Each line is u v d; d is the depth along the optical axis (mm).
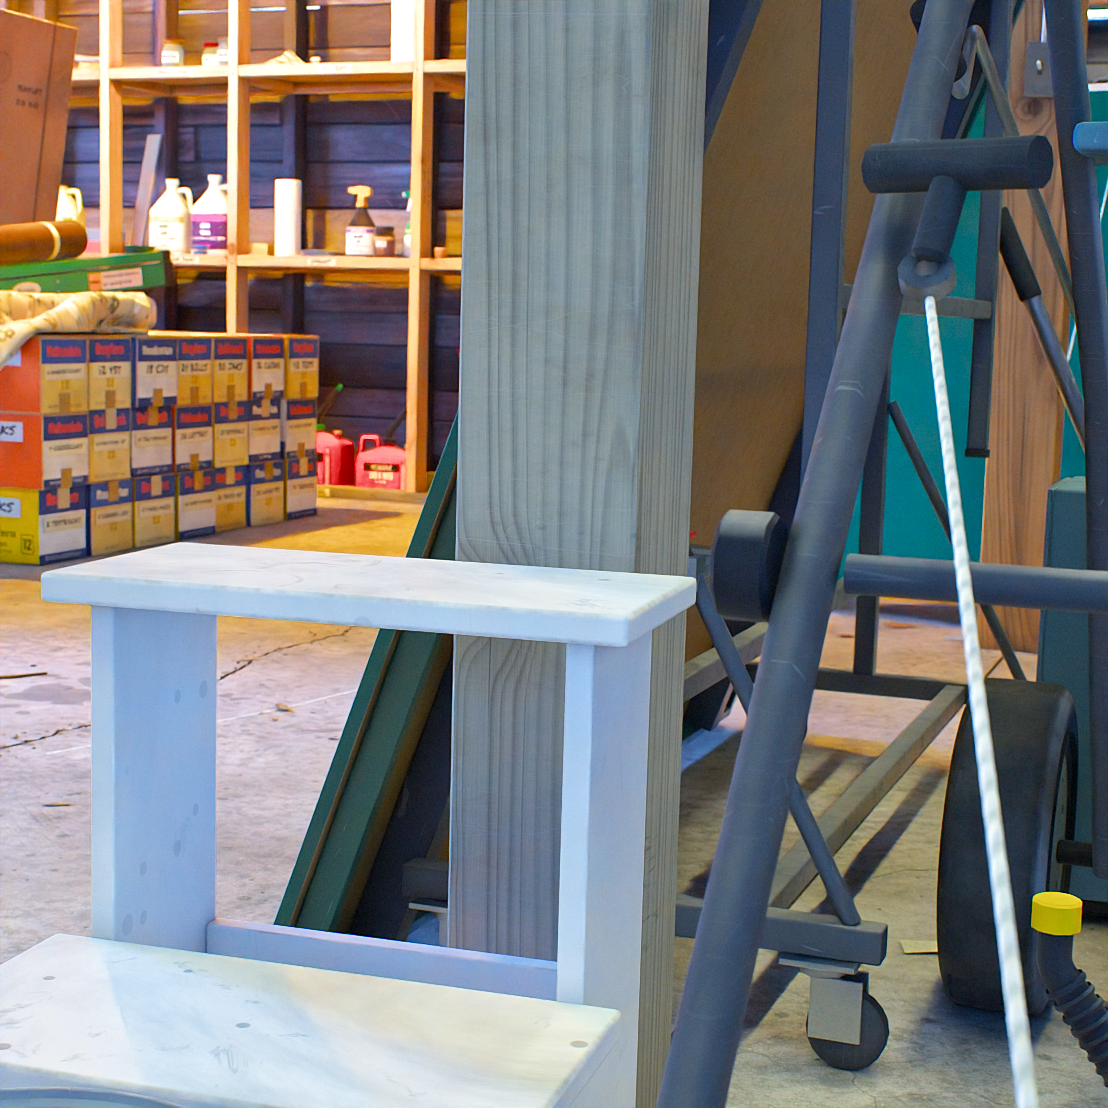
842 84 1722
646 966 1444
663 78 1331
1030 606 701
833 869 1704
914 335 4581
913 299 785
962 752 1769
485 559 1385
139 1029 1113
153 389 5290
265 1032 1114
